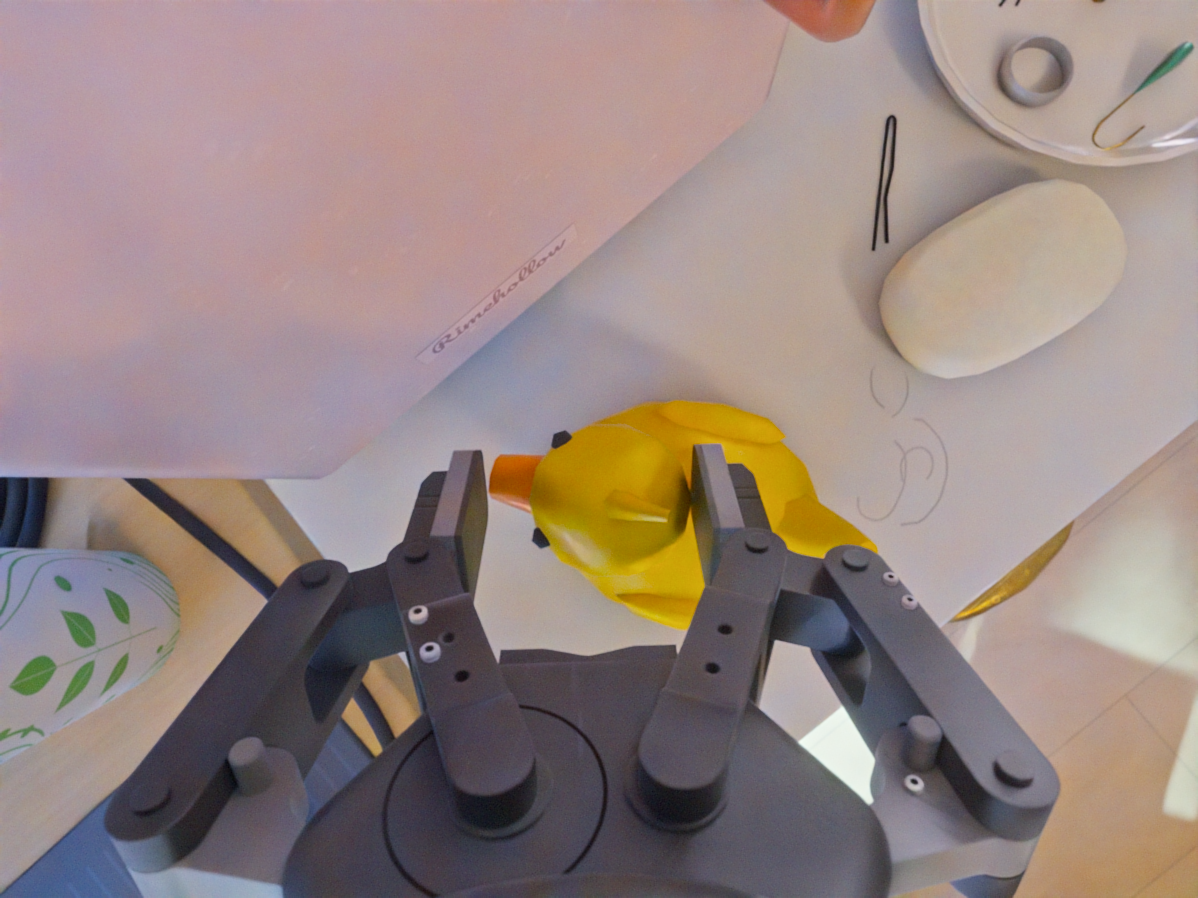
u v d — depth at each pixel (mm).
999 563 253
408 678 317
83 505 311
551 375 264
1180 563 1017
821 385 259
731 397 260
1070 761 1011
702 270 263
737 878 103
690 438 219
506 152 152
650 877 79
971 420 256
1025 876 1007
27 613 227
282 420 183
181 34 82
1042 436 255
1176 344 254
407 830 110
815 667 254
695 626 134
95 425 131
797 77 265
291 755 128
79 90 79
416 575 153
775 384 260
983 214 240
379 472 265
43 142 81
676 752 110
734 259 263
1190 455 1024
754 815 111
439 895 102
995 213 239
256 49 90
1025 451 255
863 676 156
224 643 306
